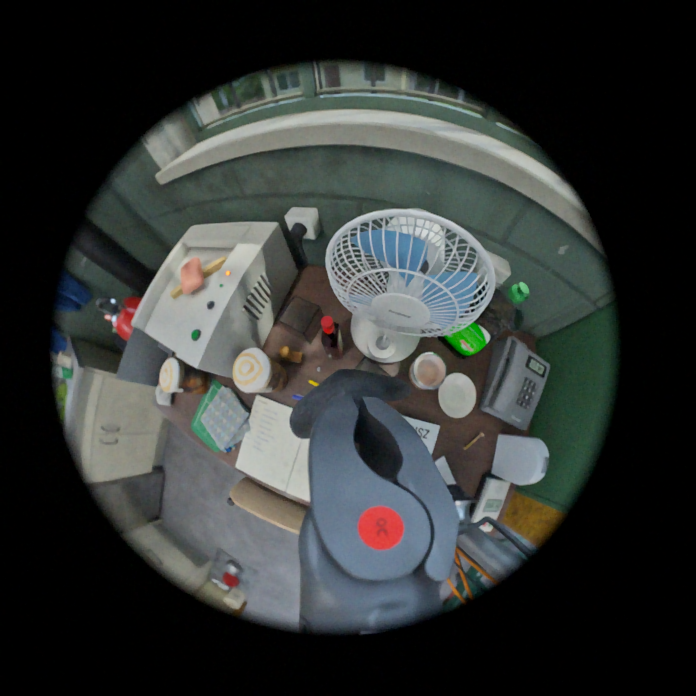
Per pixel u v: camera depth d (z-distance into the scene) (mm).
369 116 171
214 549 852
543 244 202
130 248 793
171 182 310
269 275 421
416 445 91
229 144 208
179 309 384
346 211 351
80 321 602
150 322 388
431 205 267
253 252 350
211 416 433
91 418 500
